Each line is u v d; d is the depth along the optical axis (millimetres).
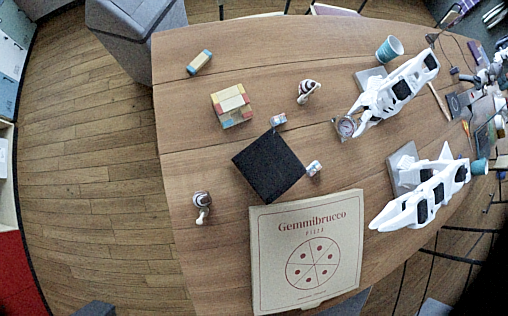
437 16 1732
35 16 1412
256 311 302
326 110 491
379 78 489
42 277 788
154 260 968
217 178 438
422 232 369
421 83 259
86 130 1202
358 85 512
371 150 459
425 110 502
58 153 1140
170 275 941
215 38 549
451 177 184
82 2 1569
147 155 1170
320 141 466
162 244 1007
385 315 718
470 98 449
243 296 347
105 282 877
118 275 909
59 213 1006
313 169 424
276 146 312
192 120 477
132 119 1235
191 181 434
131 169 1139
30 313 425
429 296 670
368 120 347
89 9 564
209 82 507
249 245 391
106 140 1188
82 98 1273
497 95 588
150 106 1264
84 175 1108
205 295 346
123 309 813
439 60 589
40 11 1389
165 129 469
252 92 501
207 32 555
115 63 1363
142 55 817
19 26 1149
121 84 1309
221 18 875
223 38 549
